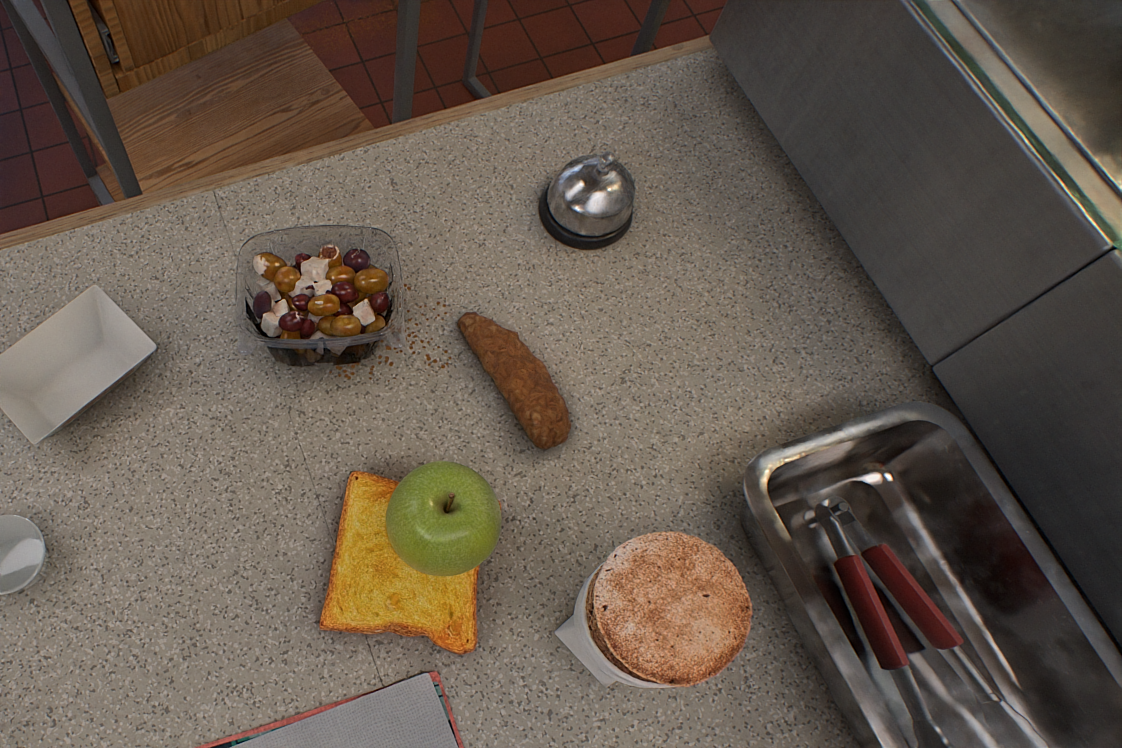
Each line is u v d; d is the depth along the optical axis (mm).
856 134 570
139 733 518
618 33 1934
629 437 585
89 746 515
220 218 662
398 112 1134
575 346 613
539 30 1943
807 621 505
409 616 518
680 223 651
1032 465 519
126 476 582
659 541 425
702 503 566
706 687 522
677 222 652
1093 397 468
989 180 488
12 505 575
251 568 555
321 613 524
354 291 572
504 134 687
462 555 466
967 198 505
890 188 557
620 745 510
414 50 1037
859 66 550
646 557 421
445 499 475
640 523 562
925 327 565
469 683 525
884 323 615
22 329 627
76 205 1782
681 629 406
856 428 514
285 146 1226
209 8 816
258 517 569
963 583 531
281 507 571
